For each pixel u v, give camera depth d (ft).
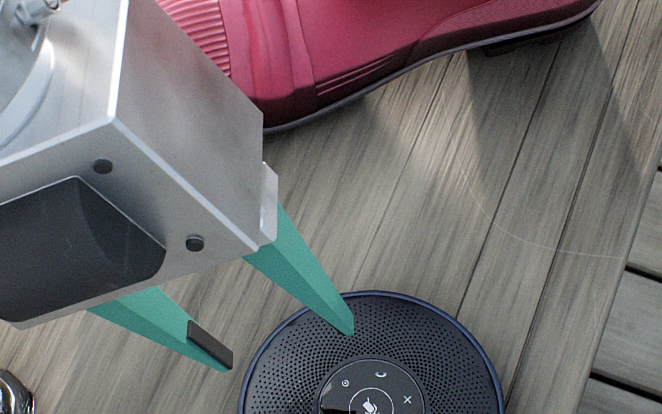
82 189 1.323
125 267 1.348
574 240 2.187
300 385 1.983
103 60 1.305
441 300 2.148
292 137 2.280
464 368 1.998
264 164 1.524
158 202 1.359
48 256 1.335
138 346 2.125
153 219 1.384
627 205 2.212
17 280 1.359
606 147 2.259
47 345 2.129
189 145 1.368
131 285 1.488
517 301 2.144
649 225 5.261
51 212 1.324
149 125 1.307
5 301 1.383
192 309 2.150
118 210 1.370
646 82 2.311
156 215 1.378
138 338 2.131
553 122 2.282
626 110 2.288
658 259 5.198
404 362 1.992
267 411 1.976
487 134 2.274
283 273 1.598
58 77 1.330
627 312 5.106
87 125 1.263
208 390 2.092
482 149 2.262
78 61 1.327
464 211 2.214
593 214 2.206
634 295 5.135
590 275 2.160
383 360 1.991
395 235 2.198
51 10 1.254
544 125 2.279
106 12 1.348
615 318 5.097
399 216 2.213
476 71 2.328
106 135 1.270
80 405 2.086
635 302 5.123
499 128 2.279
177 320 1.751
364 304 2.052
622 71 2.322
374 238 2.197
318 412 1.959
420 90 2.314
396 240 2.194
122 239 1.360
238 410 1.993
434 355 2.002
